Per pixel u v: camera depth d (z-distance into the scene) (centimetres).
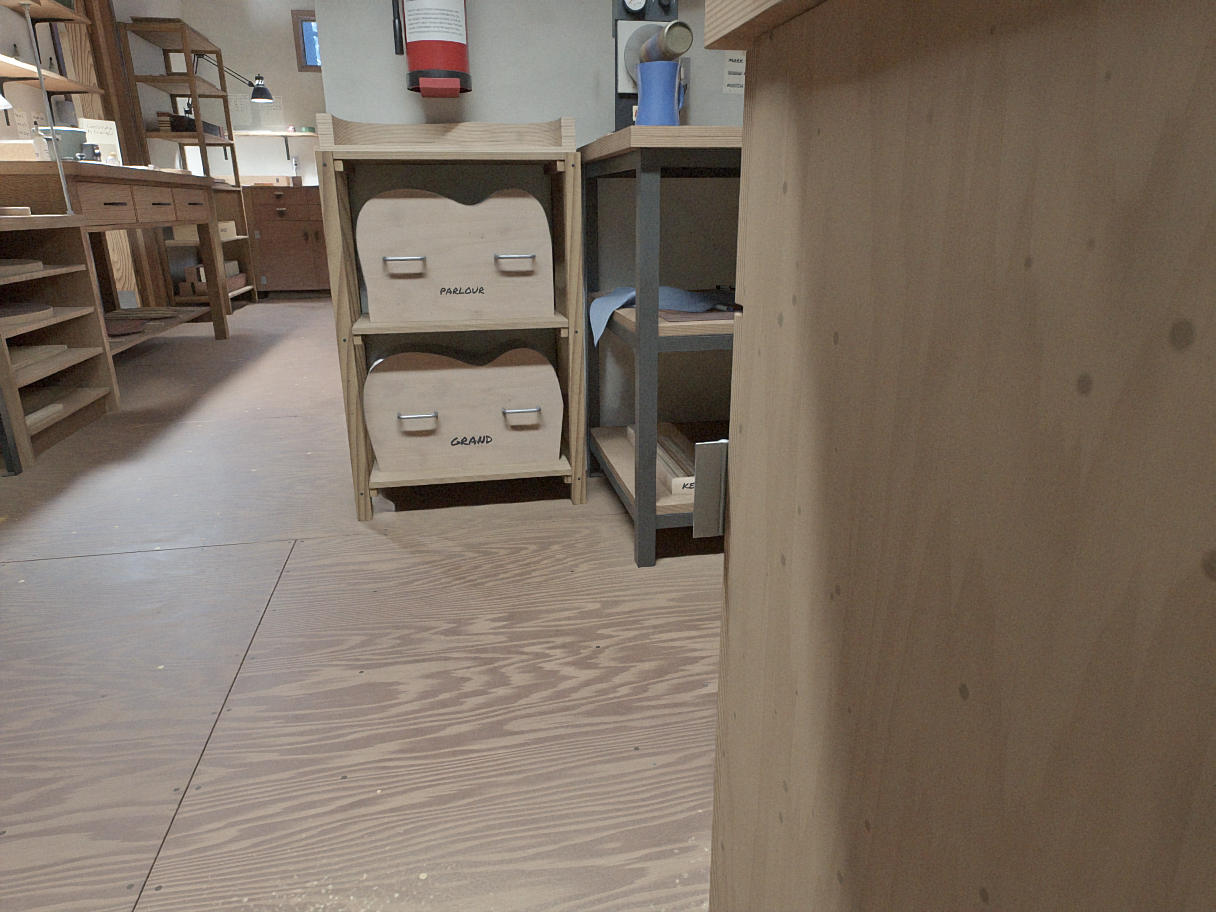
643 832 100.1
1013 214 21.8
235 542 187.4
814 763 37.2
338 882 93.2
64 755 115.3
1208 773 17.2
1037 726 22.3
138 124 531.0
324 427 283.8
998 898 24.5
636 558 173.6
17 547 185.7
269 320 549.1
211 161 688.8
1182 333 17.1
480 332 218.1
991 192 22.6
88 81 506.9
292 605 157.6
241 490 221.6
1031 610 22.2
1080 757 20.8
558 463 210.1
